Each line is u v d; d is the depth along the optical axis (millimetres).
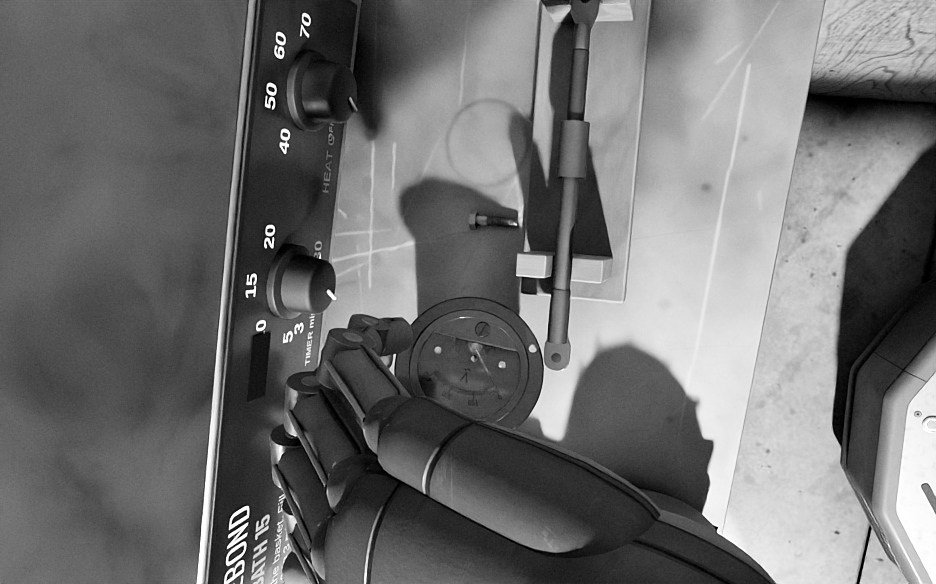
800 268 1096
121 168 252
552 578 154
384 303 430
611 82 365
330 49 370
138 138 257
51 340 235
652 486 386
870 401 918
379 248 428
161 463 299
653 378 381
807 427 1111
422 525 171
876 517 868
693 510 359
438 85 408
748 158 357
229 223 321
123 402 272
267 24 315
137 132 256
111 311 259
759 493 1142
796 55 346
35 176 219
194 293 302
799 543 1128
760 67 352
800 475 1120
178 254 288
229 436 341
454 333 355
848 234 1071
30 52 211
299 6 337
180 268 291
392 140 420
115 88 243
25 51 209
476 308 363
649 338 380
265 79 321
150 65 257
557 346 354
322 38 361
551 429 402
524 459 166
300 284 350
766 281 359
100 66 236
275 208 347
